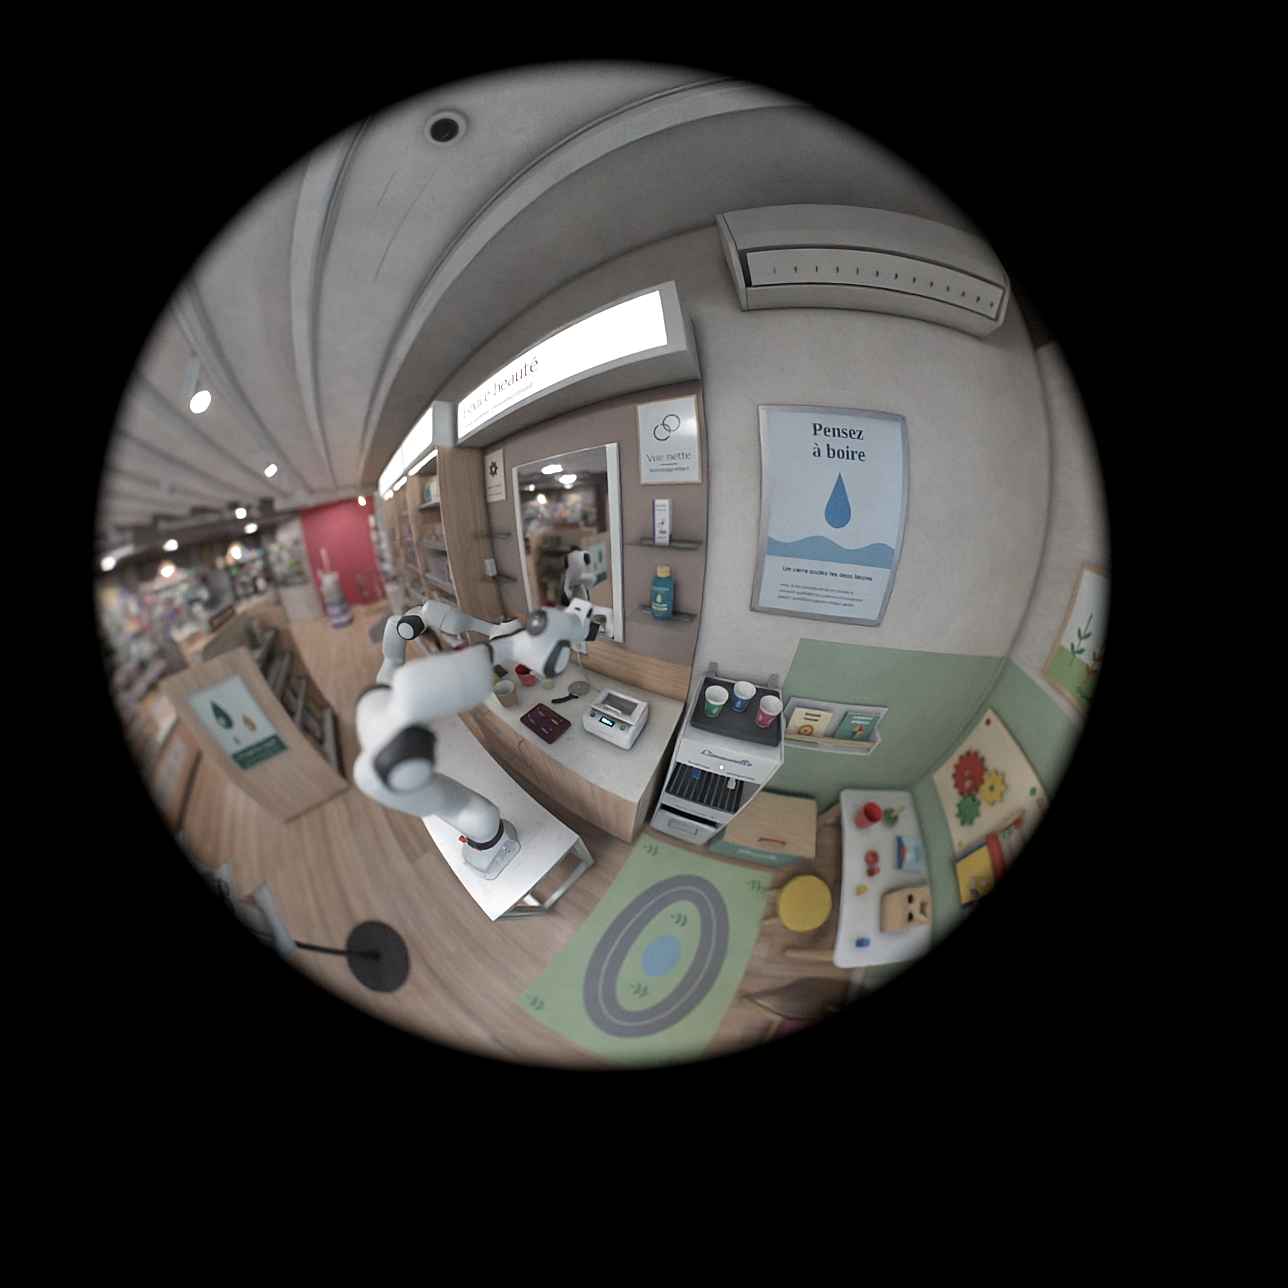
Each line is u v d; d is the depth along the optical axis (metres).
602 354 0.515
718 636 0.757
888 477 0.336
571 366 0.576
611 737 0.701
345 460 2.098
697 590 0.740
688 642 0.802
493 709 0.872
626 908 0.404
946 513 0.238
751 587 0.659
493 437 1.025
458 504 1.119
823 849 0.391
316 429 0.978
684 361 0.463
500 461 1.104
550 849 0.409
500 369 0.735
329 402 0.886
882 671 0.422
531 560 1.139
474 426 0.904
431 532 1.370
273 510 1.966
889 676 0.405
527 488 1.032
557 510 0.965
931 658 0.299
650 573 0.820
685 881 0.505
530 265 0.505
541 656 0.517
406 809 0.202
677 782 0.676
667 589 0.705
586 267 0.553
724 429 0.581
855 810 0.349
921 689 0.316
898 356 0.195
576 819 0.922
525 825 0.483
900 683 0.375
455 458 1.053
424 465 1.263
